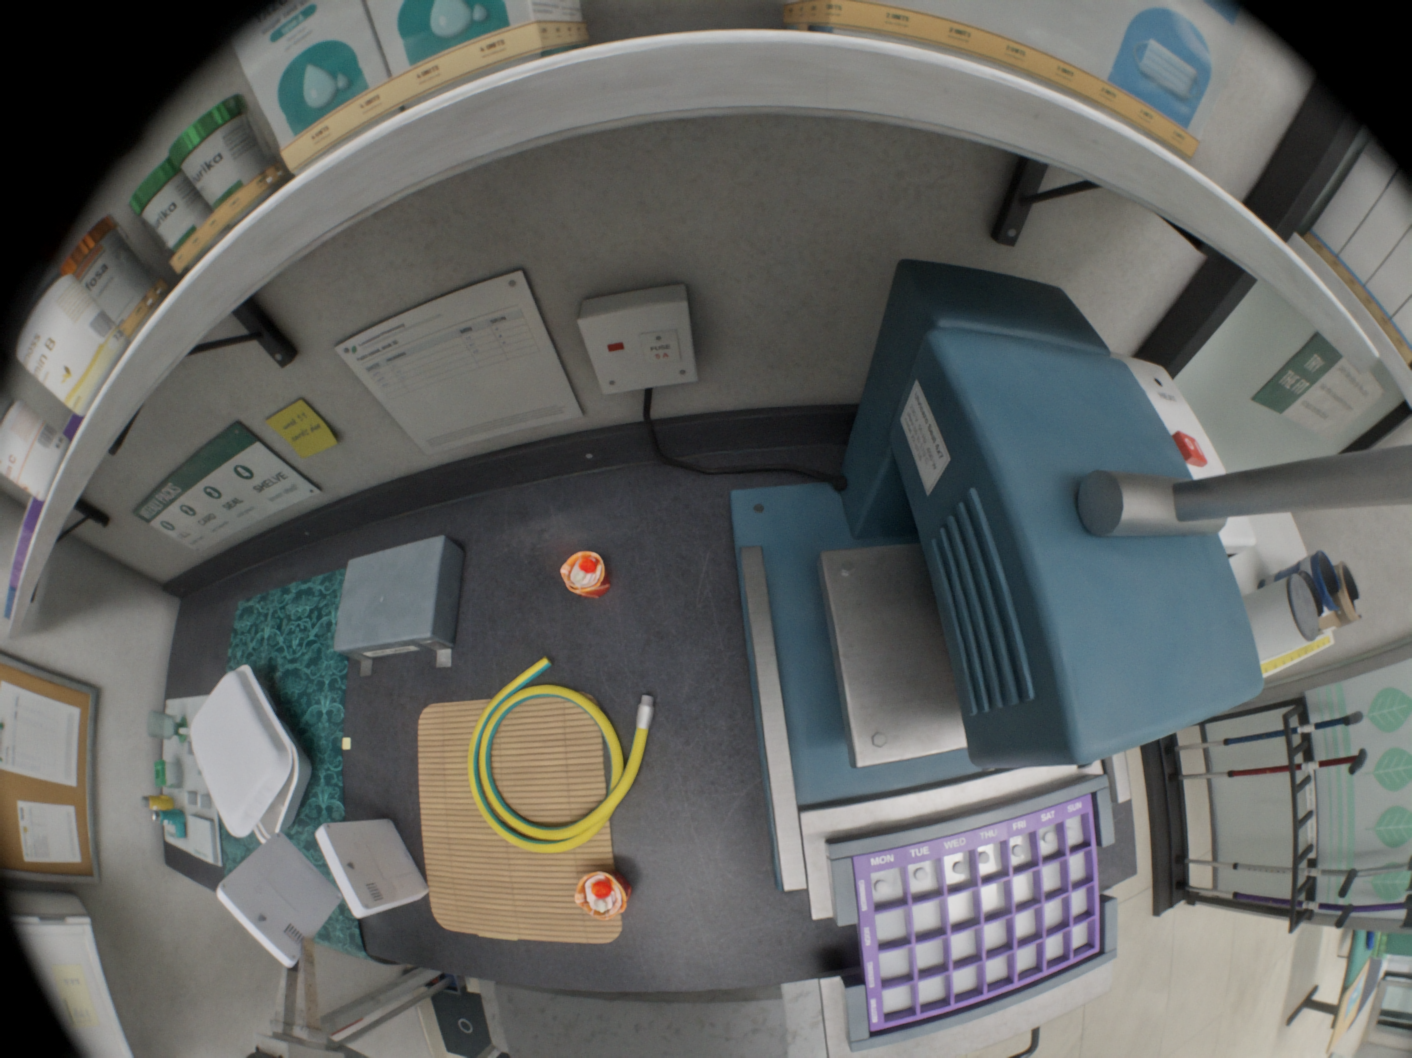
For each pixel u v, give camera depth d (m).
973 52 0.059
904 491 0.368
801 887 0.333
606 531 0.491
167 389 0.157
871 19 0.053
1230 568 0.158
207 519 0.351
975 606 0.199
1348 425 0.317
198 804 0.334
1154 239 0.211
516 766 0.413
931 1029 0.282
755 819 0.406
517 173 0.179
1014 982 0.298
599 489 0.508
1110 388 0.189
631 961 0.363
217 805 0.280
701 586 0.472
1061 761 0.147
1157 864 1.115
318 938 0.333
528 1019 0.776
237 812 0.279
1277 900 0.616
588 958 0.361
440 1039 0.948
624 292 0.302
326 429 0.331
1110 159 0.056
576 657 0.450
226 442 0.267
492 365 0.341
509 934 0.362
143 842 0.270
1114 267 0.258
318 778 0.397
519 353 0.337
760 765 0.421
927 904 0.338
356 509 0.462
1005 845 0.340
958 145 0.182
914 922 0.333
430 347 0.296
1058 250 0.258
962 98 0.052
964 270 0.217
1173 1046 0.867
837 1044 0.301
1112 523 0.141
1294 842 0.585
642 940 0.370
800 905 0.382
